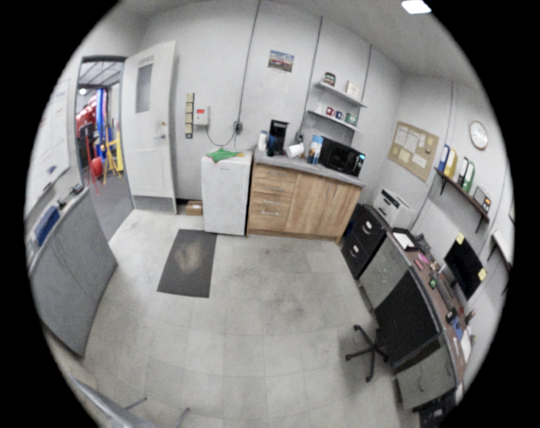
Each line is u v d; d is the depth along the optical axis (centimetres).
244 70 128.3
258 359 90.5
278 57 121.5
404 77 110.6
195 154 177.0
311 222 181.9
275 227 181.4
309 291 144.9
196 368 74.5
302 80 138.5
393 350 53.8
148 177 156.8
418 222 132.8
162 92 106.4
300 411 61.7
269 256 172.1
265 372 83.6
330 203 169.2
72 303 31.9
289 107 157.2
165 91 106.8
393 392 57.7
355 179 155.7
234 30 96.0
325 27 93.5
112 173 260.6
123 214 165.8
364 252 152.0
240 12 80.5
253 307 123.1
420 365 45.6
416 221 136.3
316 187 157.0
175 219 186.0
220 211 162.6
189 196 208.5
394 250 107.1
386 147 184.7
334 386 75.7
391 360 51.9
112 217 153.9
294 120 166.4
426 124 100.9
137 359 59.2
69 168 42.2
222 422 49.1
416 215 136.5
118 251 120.4
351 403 61.9
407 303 54.7
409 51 55.5
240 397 66.5
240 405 61.9
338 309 131.9
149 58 76.3
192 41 94.1
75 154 46.7
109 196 187.9
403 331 51.6
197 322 101.3
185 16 66.7
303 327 115.3
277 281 148.5
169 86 105.3
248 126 166.7
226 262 153.9
